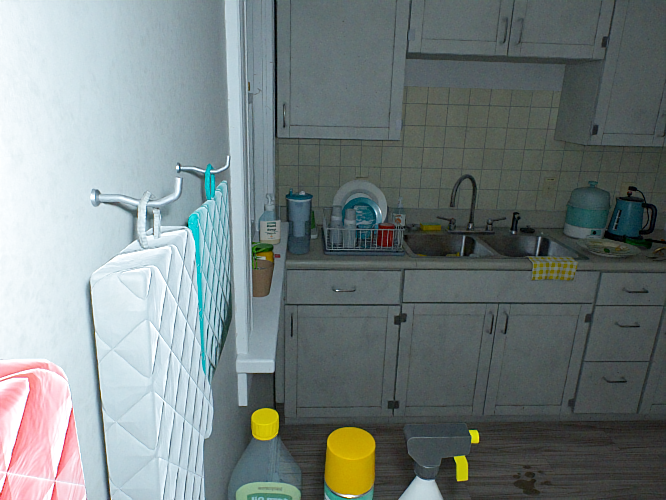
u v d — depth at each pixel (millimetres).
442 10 2093
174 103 466
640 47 2183
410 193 2674
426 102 2533
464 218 2712
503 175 2672
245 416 1116
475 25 2118
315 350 2248
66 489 162
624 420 2562
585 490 2093
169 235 314
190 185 537
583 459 2276
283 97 2160
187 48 516
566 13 2123
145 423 260
